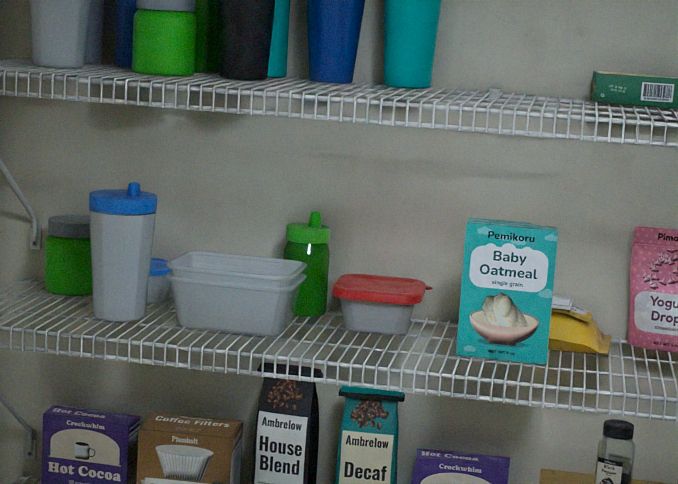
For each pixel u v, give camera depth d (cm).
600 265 201.7
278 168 207.7
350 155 205.4
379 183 205.4
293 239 200.7
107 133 211.4
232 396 214.9
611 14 195.6
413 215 205.3
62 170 213.6
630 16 195.2
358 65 203.0
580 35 196.8
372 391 204.2
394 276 207.3
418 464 204.1
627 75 187.3
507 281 183.4
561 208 201.3
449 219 204.4
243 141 207.9
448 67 200.8
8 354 220.3
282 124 206.4
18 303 218.5
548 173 200.8
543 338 183.8
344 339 210.3
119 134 211.1
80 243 204.8
